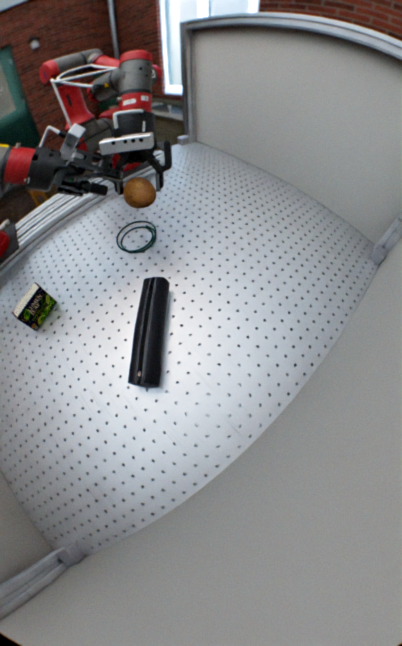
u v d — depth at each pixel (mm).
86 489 260
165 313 390
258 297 439
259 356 384
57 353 376
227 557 83
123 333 400
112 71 220
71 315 415
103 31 1077
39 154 213
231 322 414
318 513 78
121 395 347
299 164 559
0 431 281
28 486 237
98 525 225
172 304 430
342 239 529
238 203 580
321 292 453
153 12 784
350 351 274
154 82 327
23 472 250
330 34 169
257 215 555
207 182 627
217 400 349
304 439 184
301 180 597
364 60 182
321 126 413
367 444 98
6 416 300
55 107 1715
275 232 527
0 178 193
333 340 397
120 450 302
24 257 496
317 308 430
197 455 305
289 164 586
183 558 104
